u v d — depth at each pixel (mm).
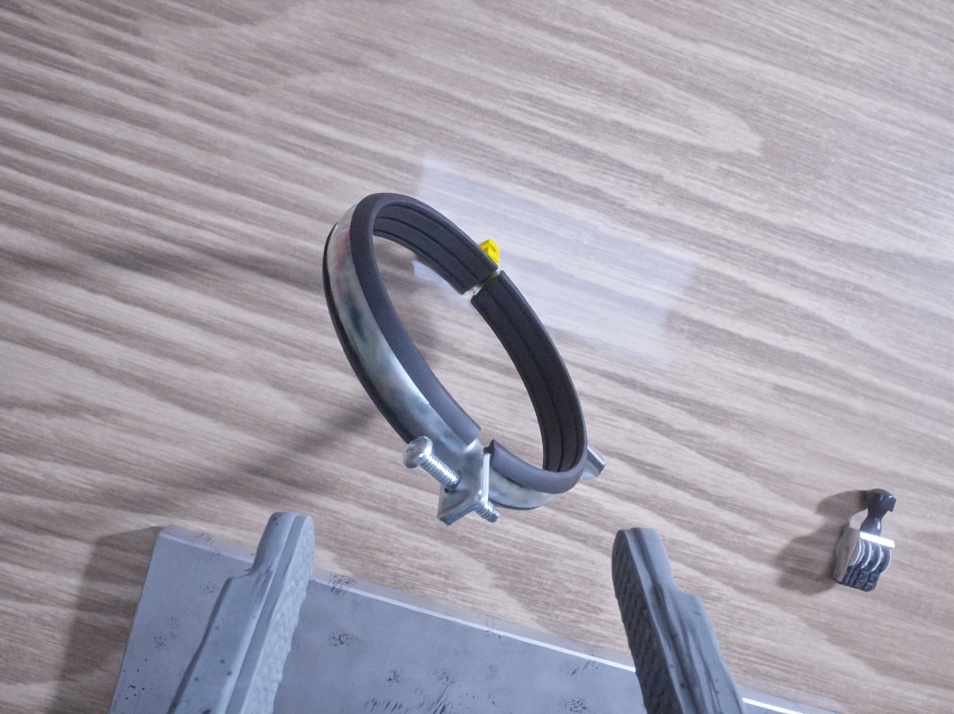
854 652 431
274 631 143
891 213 401
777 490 416
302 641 389
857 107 393
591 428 404
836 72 390
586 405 403
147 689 387
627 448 407
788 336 405
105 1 362
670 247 395
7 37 361
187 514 396
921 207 402
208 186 376
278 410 392
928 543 426
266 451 394
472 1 374
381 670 394
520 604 414
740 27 384
